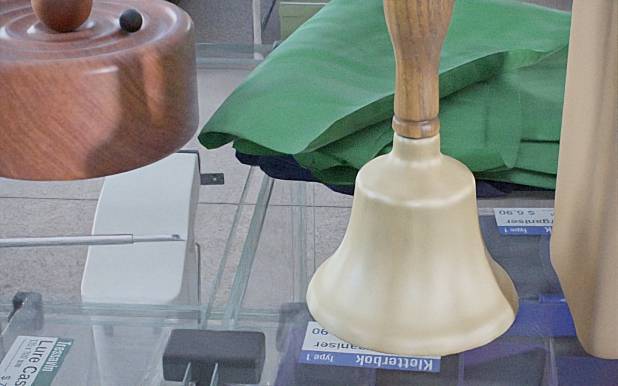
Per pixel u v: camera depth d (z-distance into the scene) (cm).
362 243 42.5
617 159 38.0
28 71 52.3
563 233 45.4
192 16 432.2
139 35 56.4
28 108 52.9
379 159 43.2
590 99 40.6
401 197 41.1
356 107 52.5
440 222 41.3
